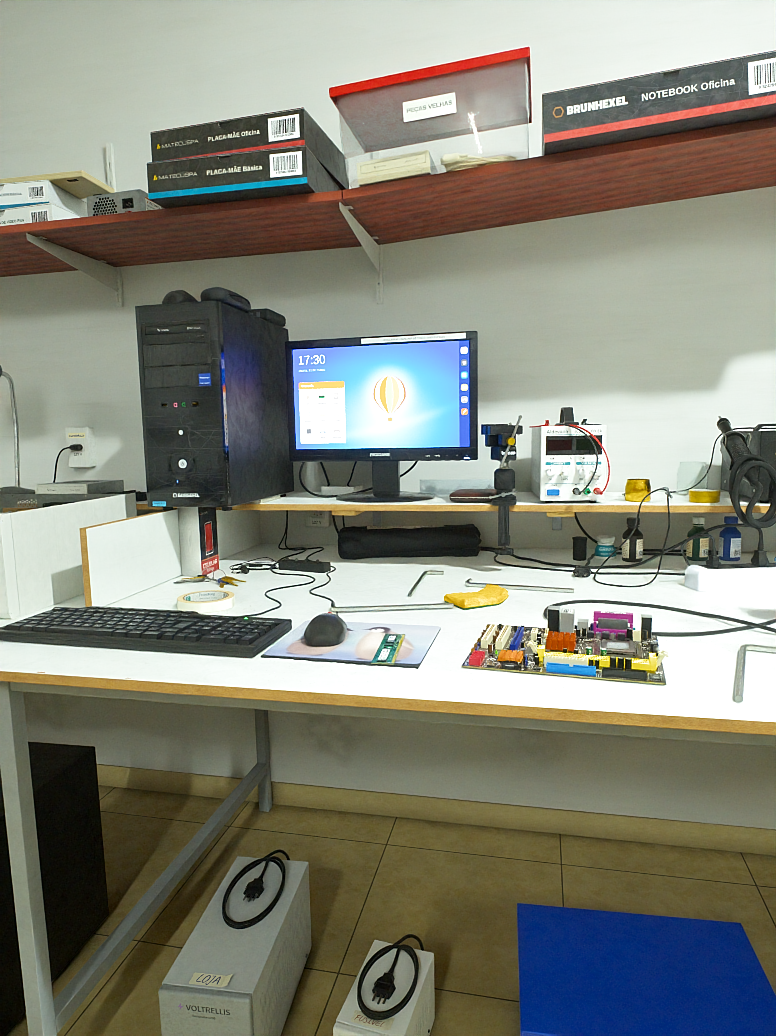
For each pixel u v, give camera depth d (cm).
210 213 146.6
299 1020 127.2
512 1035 123.1
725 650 92.7
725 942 118.9
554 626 101.3
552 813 184.4
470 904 157.9
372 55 169.7
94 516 137.4
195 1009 109.2
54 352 199.9
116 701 211.0
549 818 184.7
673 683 81.1
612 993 108.6
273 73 175.6
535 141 164.1
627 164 133.4
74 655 96.1
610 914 126.5
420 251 173.4
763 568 126.8
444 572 148.5
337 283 179.1
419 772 192.1
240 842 184.0
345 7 169.6
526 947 118.9
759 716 71.2
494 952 143.1
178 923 153.5
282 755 200.9
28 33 188.8
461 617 112.1
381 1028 108.9
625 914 126.4
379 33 168.7
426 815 192.5
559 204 153.9
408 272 174.8
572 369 169.2
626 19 156.5
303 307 181.9
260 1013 112.7
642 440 167.8
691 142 125.1
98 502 138.6
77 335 197.6
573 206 156.1
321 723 196.7
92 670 89.7
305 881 140.4
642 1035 100.9
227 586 138.9
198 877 169.6
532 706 75.3
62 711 216.0
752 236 156.7
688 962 114.6
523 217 161.2
